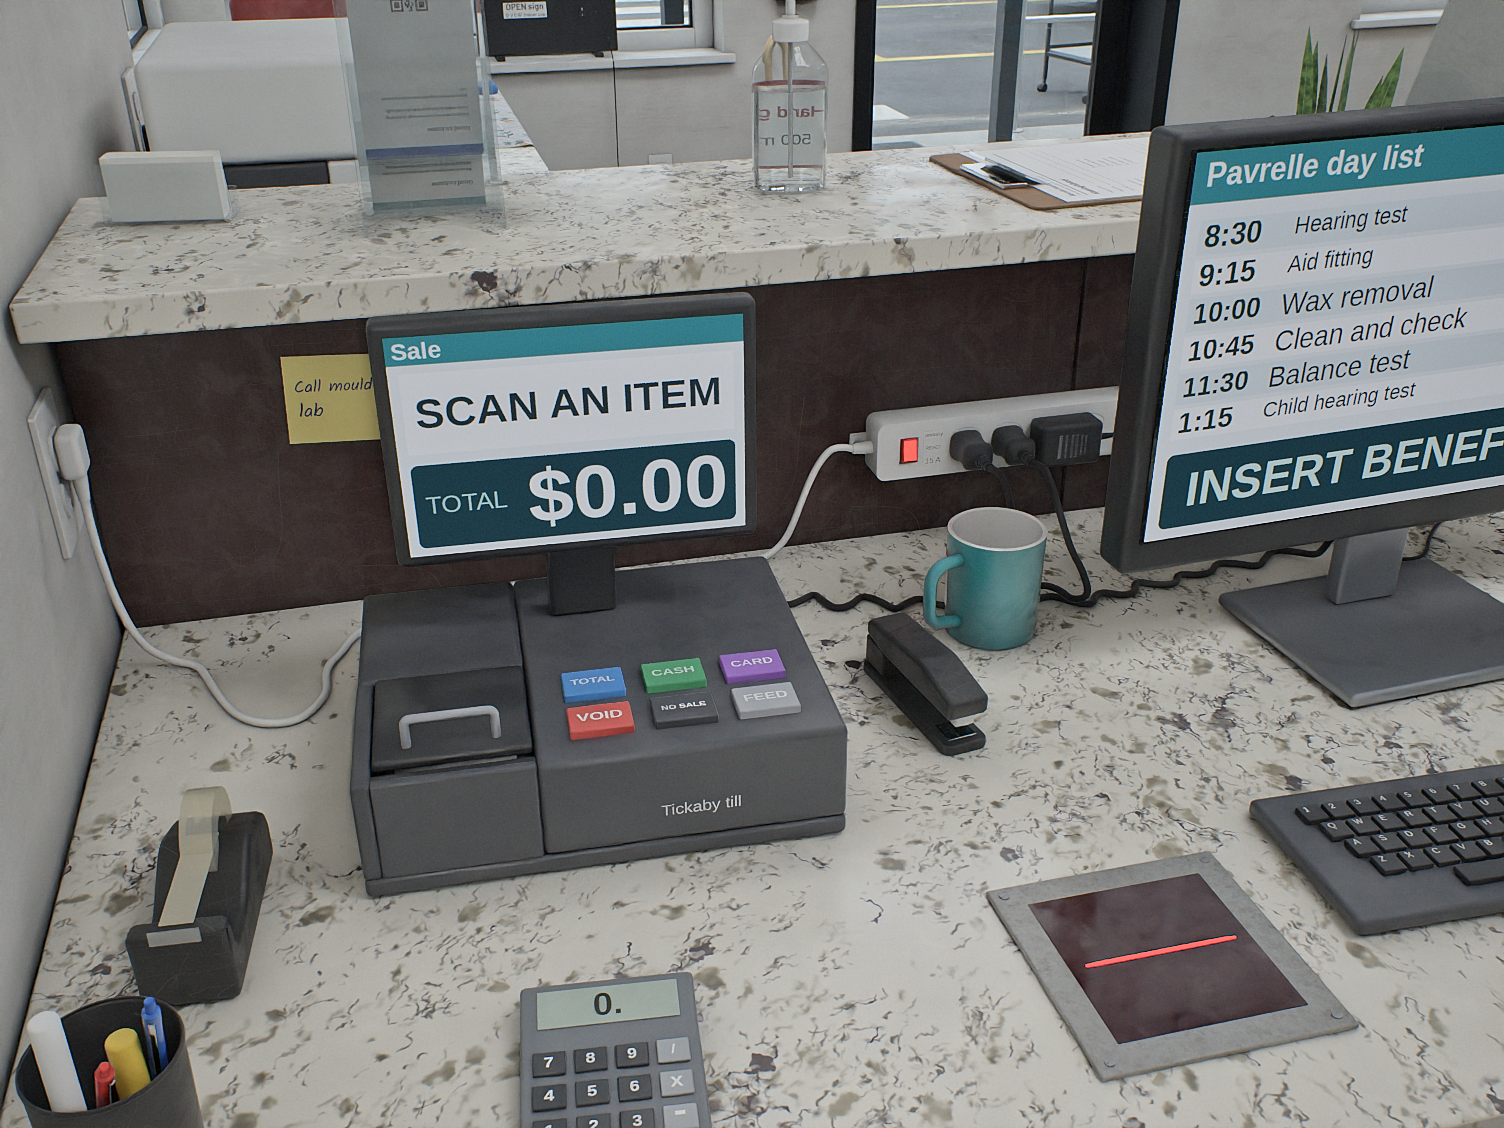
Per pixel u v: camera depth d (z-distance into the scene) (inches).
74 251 44.47
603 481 39.91
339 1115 30.59
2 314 39.93
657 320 38.14
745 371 39.32
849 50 168.63
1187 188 38.06
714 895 36.64
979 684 45.45
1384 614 48.11
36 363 42.94
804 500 52.78
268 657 47.32
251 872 35.42
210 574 49.08
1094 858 37.83
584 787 36.33
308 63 54.22
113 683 46.01
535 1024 31.92
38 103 47.96
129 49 68.95
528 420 38.67
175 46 56.06
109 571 44.96
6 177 42.42
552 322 37.61
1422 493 45.39
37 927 35.90
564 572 41.85
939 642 43.57
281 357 46.36
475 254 44.00
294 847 38.54
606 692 38.43
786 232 46.06
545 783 36.04
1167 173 38.02
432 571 51.11
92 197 50.82
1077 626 48.66
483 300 42.86
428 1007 33.30
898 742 42.63
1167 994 33.23
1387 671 44.93
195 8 125.35
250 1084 31.37
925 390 52.88
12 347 40.50
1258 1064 31.62
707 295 38.69
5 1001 32.82
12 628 36.93
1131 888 36.50
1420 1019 32.79
